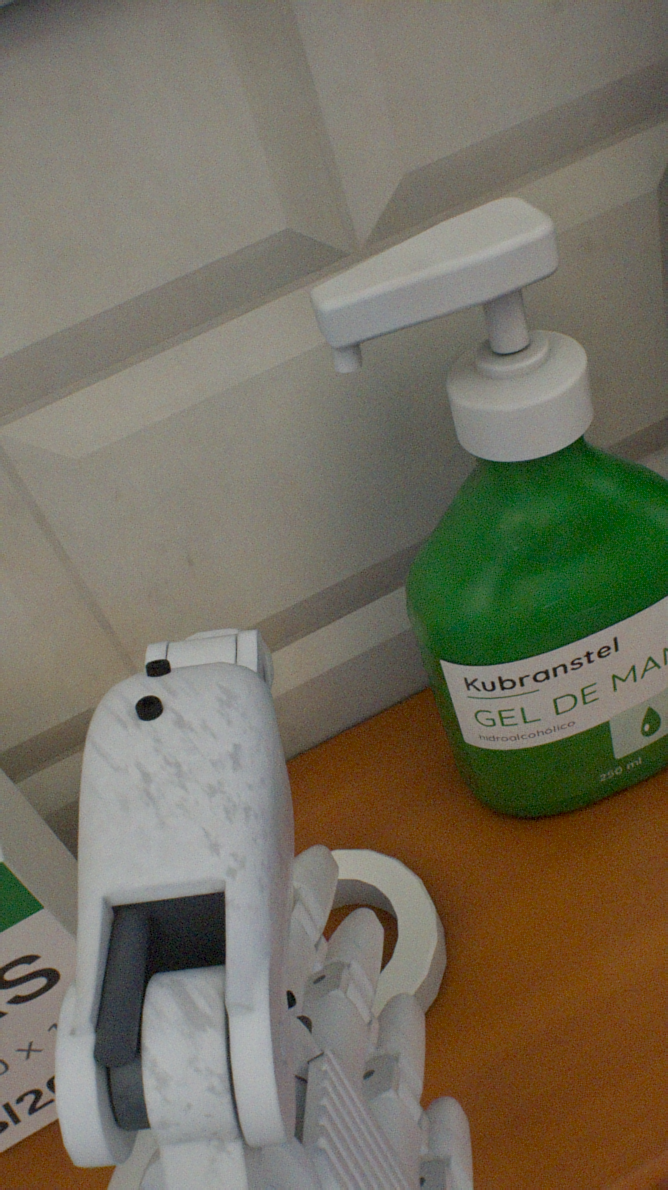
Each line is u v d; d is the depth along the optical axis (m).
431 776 0.308
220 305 0.240
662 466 0.327
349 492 0.281
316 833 0.304
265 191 0.226
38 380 0.232
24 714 0.281
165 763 0.092
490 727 0.256
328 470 0.275
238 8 0.204
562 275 0.268
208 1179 0.078
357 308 0.191
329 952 0.212
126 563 0.267
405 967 0.249
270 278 0.240
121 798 0.090
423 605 0.245
